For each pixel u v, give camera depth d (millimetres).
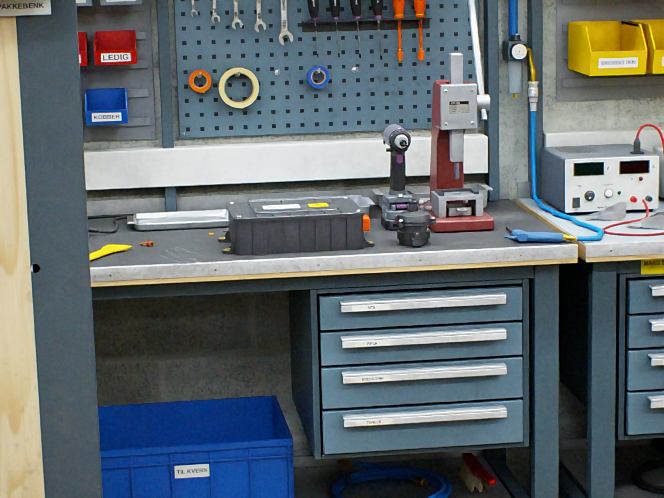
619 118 4529
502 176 4518
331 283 3829
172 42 4339
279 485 4068
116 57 4163
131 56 4168
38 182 1666
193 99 4350
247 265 3738
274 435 4403
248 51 4344
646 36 4318
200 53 4330
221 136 4377
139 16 4306
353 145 4374
